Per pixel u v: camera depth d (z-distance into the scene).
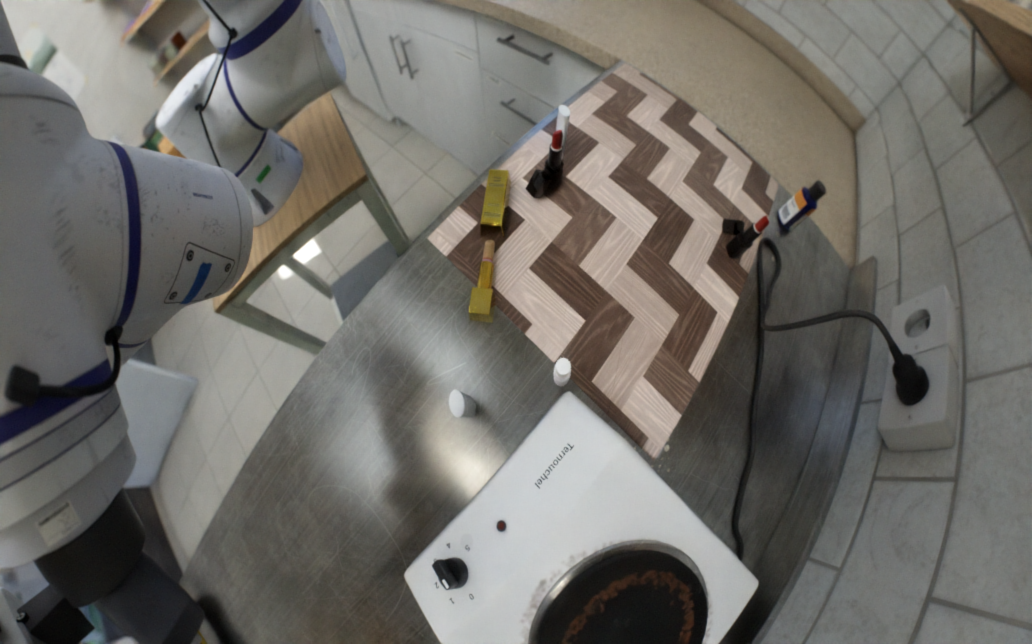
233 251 0.163
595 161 0.384
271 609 0.235
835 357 0.303
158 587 0.054
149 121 0.788
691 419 0.295
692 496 0.273
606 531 0.207
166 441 1.068
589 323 0.325
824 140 0.430
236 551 0.253
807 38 0.415
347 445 0.296
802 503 0.235
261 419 1.166
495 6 0.537
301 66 0.312
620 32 0.490
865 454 0.187
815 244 0.353
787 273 0.339
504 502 0.233
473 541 0.224
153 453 0.982
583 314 0.328
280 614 0.234
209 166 0.140
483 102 0.905
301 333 0.737
